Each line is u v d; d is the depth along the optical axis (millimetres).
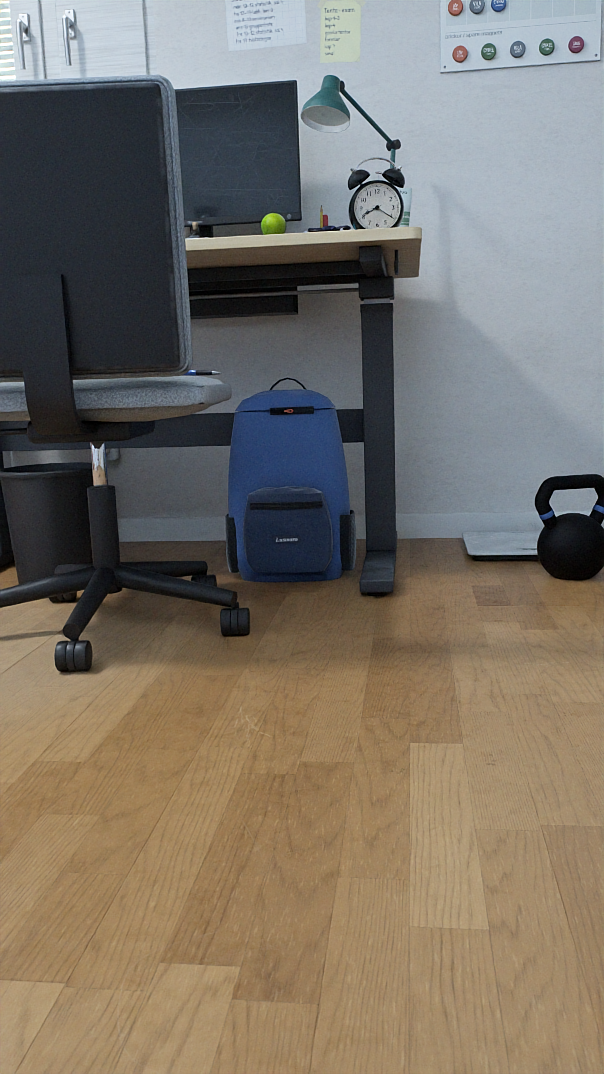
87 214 1292
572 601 1759
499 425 2422
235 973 688
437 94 2289
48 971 698
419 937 725
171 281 1316
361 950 711
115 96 1249
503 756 1061
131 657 1496
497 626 1604
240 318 2455
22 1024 641
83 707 1271
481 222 2332
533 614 1675
